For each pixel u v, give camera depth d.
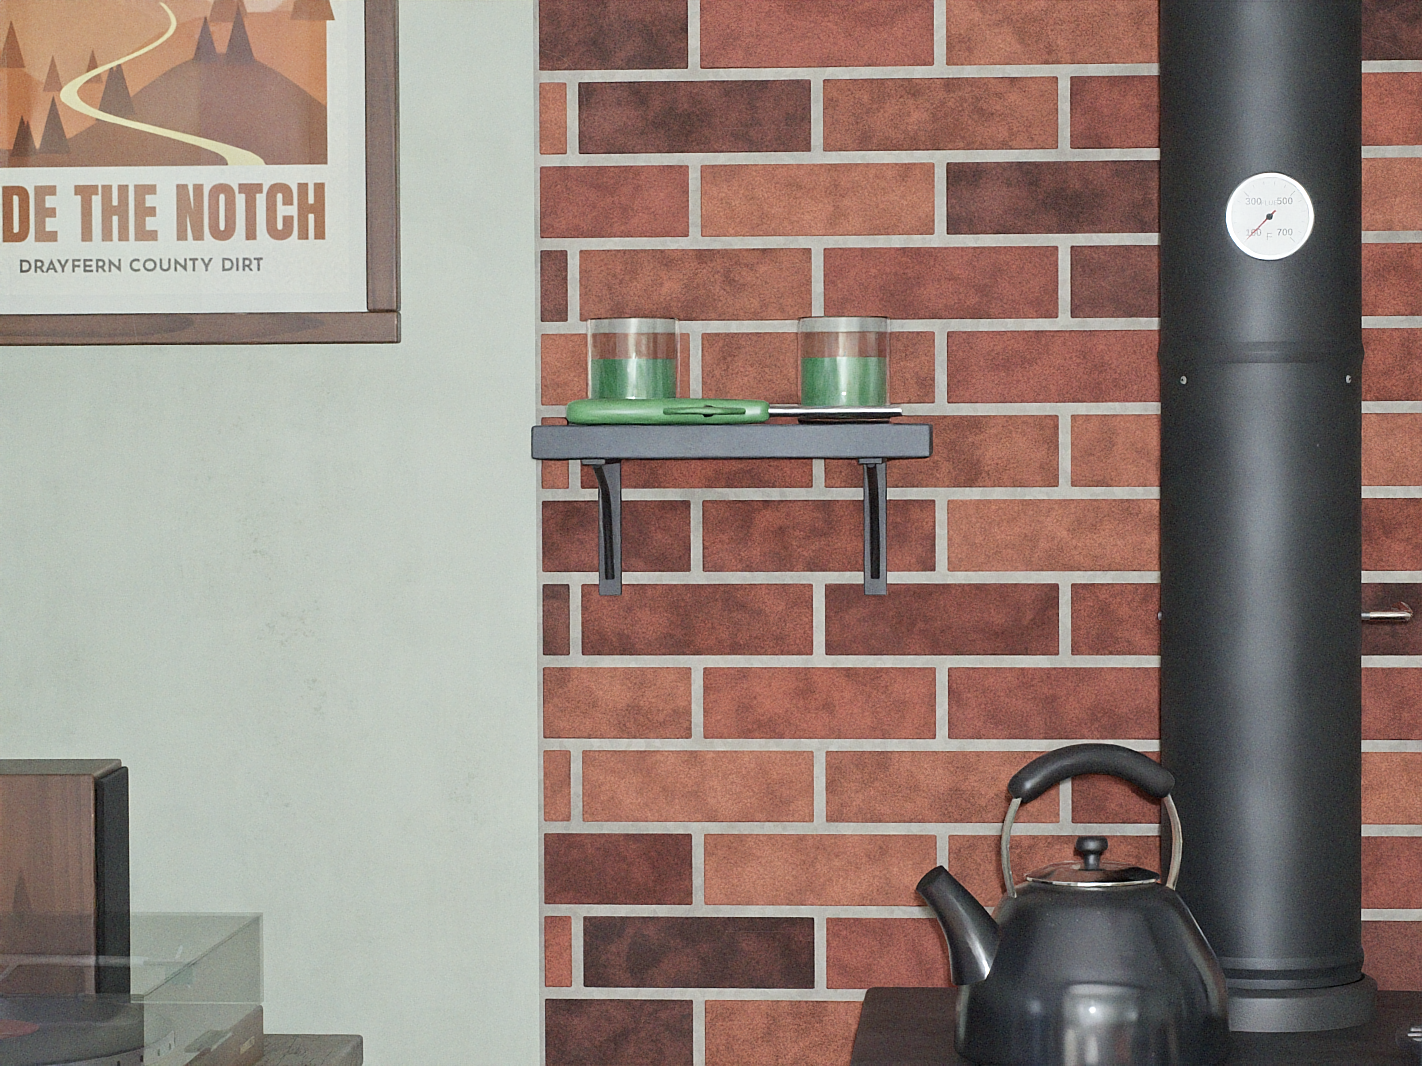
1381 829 3.103
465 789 3.186
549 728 3.154
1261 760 2.699
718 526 3.138
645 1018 3.155
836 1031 3.143
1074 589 3.116
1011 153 3.110
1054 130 3.105
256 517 3.193
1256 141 2.686
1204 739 2.717
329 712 3.193
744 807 3.143
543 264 3.143
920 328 3.121
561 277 3.142
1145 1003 2.513
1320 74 2.691
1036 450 3.115
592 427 2.993
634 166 3.134
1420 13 3.079
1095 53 3.101
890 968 3.137
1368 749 3.102
